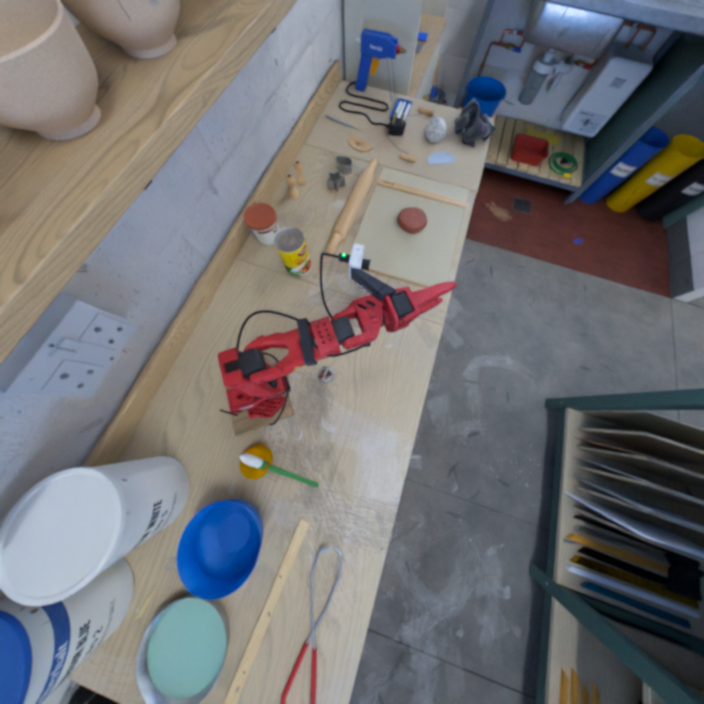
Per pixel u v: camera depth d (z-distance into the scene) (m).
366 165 0.759
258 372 0.296
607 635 0.809
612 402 1.039
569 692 0.926
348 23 0.810
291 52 0.641
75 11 0.221
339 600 0.437
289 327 0.590
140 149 0.225
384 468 0.503
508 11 1.487
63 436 0.413
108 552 0.317
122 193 0.221
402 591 1.129
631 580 1.018
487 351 1.495
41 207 0.201
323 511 0.477
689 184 1.585
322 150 0.772
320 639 0.420
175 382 0.542
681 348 1.543
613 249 1.760
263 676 0.404
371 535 0.468
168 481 0.433
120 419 0.470
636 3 1.038
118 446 0.485
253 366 0.296
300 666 0.409
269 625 0.423
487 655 1.071
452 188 0.725
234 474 0.491
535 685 1.047
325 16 0.726
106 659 0.404
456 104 1.542
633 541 1.081
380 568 0.453
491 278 1.654
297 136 0.733
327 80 0.799
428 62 1.064
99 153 0.221
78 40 0.195
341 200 0.713
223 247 0.593
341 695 0.400
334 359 0.569
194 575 0.403
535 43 1.274
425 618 1.102
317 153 0.767
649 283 1.683
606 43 1.205
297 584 0.442
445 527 1.210
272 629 0.422
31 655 0.291
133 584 0.431
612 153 1.524
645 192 1.692
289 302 0.610
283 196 0.711
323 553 0.457
